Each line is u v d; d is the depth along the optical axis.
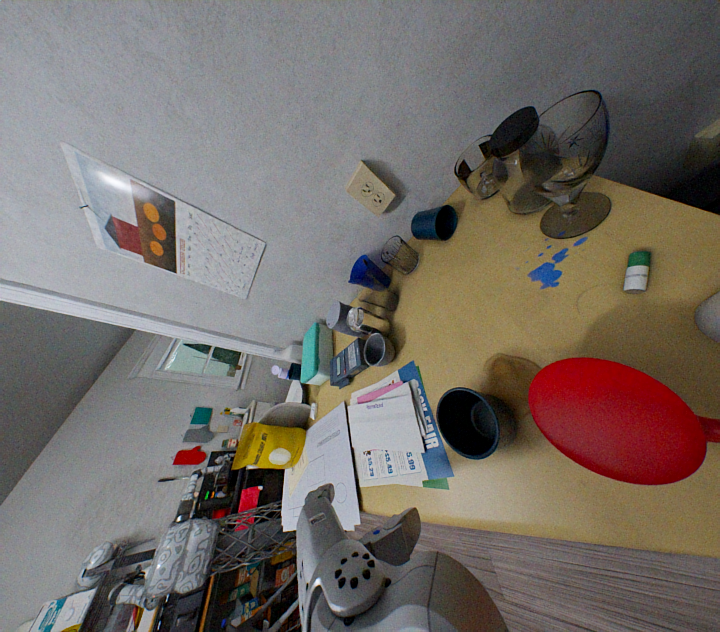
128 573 1.245
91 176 0.366
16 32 0.236
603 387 0.133
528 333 0.268
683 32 0.303
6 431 1.049
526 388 0.251
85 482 1.404
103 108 0.302
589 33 0.297
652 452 0.109
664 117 0.397
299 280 0.667
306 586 0.120
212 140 0.356
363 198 0.448
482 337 0.322
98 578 0.847
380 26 0.277
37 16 0.230
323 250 0.587
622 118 0.393
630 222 0.213
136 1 0.234
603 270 0.222
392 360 0.488
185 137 0.346
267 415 0.654
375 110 0.353
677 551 0.140
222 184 0.416
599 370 0.138
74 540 1.249
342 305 0.552
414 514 0.185
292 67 0.299
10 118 0.292
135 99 0.300
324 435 0.614
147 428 1.785
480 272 0.360
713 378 0.147
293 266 0.619
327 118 0.354
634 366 0.183
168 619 1.148
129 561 0.910
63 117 0.302
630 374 0.126
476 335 0.331
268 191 0.441
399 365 0.462
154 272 0.565
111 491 1.459
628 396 0.123
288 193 0.450
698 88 0.363
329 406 0.672
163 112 0.317
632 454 0.115
